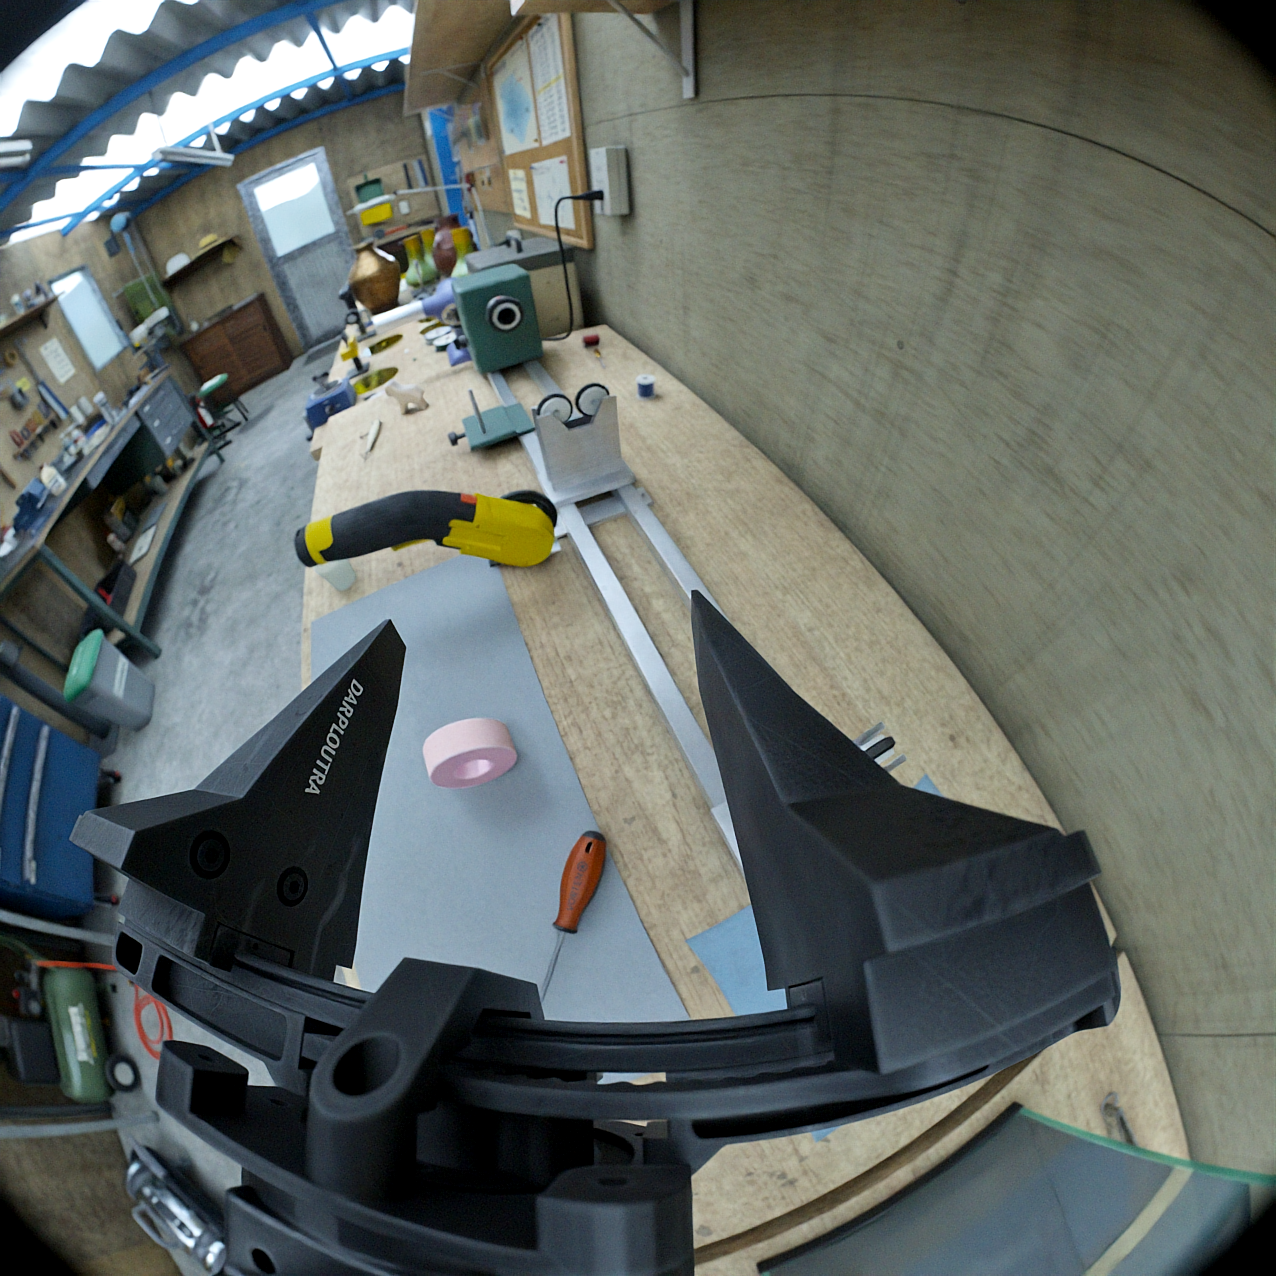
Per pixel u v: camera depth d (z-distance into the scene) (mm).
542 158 682
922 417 320
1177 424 127
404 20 795
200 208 1701
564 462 468
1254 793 109
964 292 222
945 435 306
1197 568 142
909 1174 151
